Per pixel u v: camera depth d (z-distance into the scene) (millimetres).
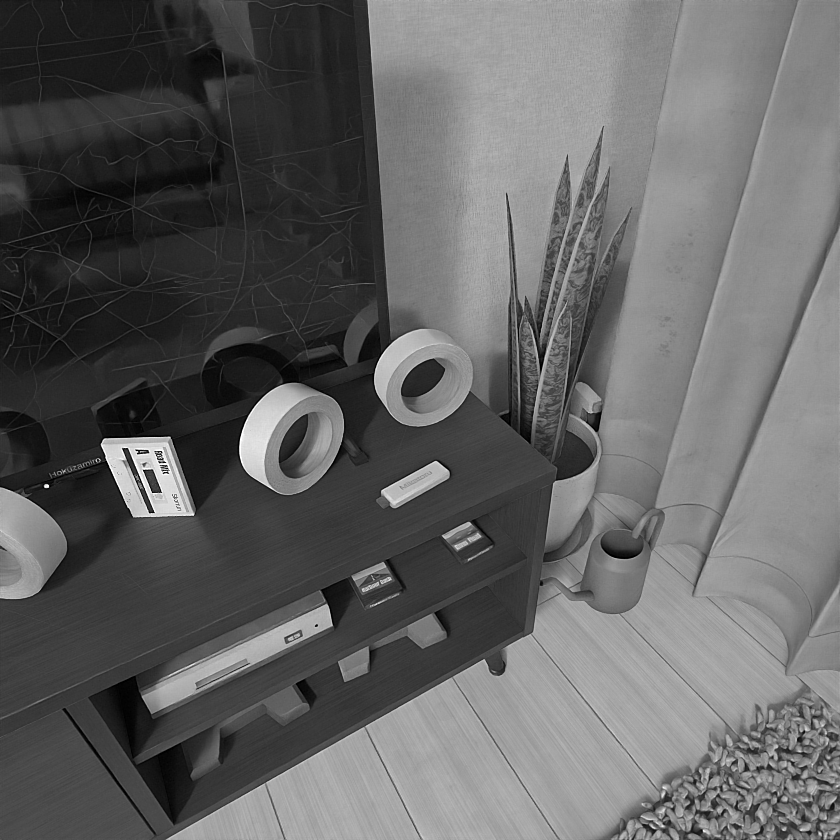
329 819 824
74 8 462
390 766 873
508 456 734
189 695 666
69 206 525
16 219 511
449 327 1052
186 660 657
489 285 1047
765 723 902
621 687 953
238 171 576
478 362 1130
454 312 1040
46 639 561
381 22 749
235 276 626
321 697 829
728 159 845
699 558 1139
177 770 763
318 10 540
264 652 691
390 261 927
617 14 901
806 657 923
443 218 934
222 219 591
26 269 533
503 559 811
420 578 791
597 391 1358
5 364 564
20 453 613
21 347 563
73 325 575
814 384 800
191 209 573
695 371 912
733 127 824
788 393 808
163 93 516
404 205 890
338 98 586
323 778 863
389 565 809
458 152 889
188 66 515
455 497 684
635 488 1222
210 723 663
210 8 502
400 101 809
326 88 576
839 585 820
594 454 1099
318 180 617
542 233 1045
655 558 1142
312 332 704
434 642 880
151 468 632
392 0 742
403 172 863
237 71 534
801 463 871
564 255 896
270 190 599
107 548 641
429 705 939
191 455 750
